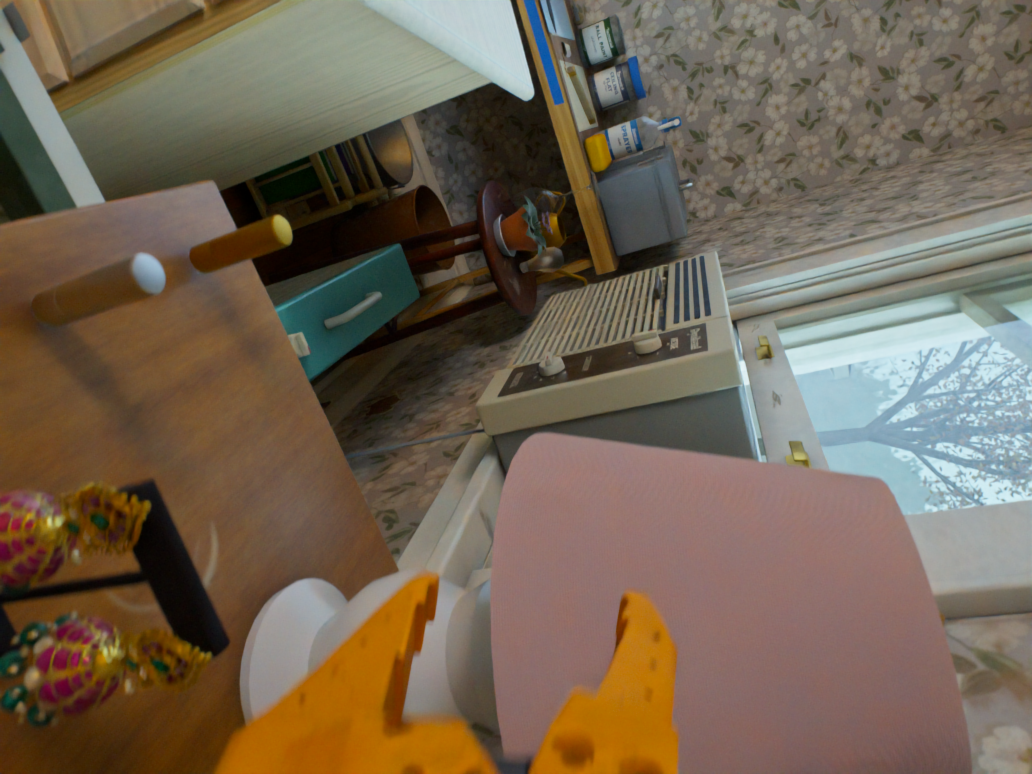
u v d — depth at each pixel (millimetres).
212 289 444
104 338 361
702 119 2072
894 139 1975
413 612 148
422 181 2342
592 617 273
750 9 1924
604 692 126
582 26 2042
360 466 1212
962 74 1871
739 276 1434
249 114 875
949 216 1314
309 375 892
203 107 805
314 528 490
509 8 996
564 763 92
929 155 1963
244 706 393
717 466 331
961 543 553
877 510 293
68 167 527
